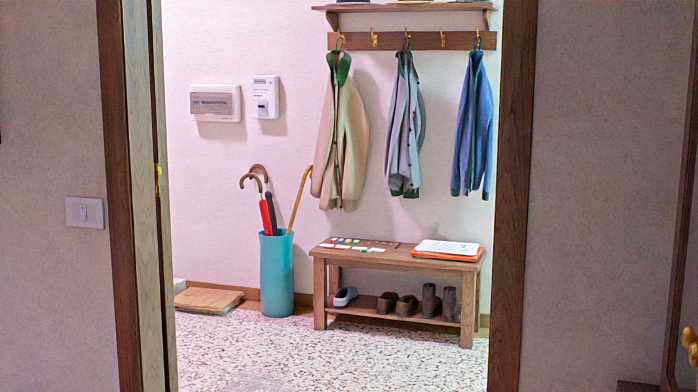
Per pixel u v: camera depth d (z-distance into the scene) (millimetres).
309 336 3670
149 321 1842
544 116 1399
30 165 1816
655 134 1341
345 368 3286
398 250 3681
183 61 4082
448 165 3709
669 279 1380
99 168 1750
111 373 1855
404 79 3537
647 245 1381
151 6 1803
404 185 3734
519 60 1386
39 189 1821
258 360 3369
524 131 1407
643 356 1421
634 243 1388
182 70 4095
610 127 1364
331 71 3683
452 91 3634
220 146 4106
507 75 1400
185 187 4228
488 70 3559
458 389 3077
